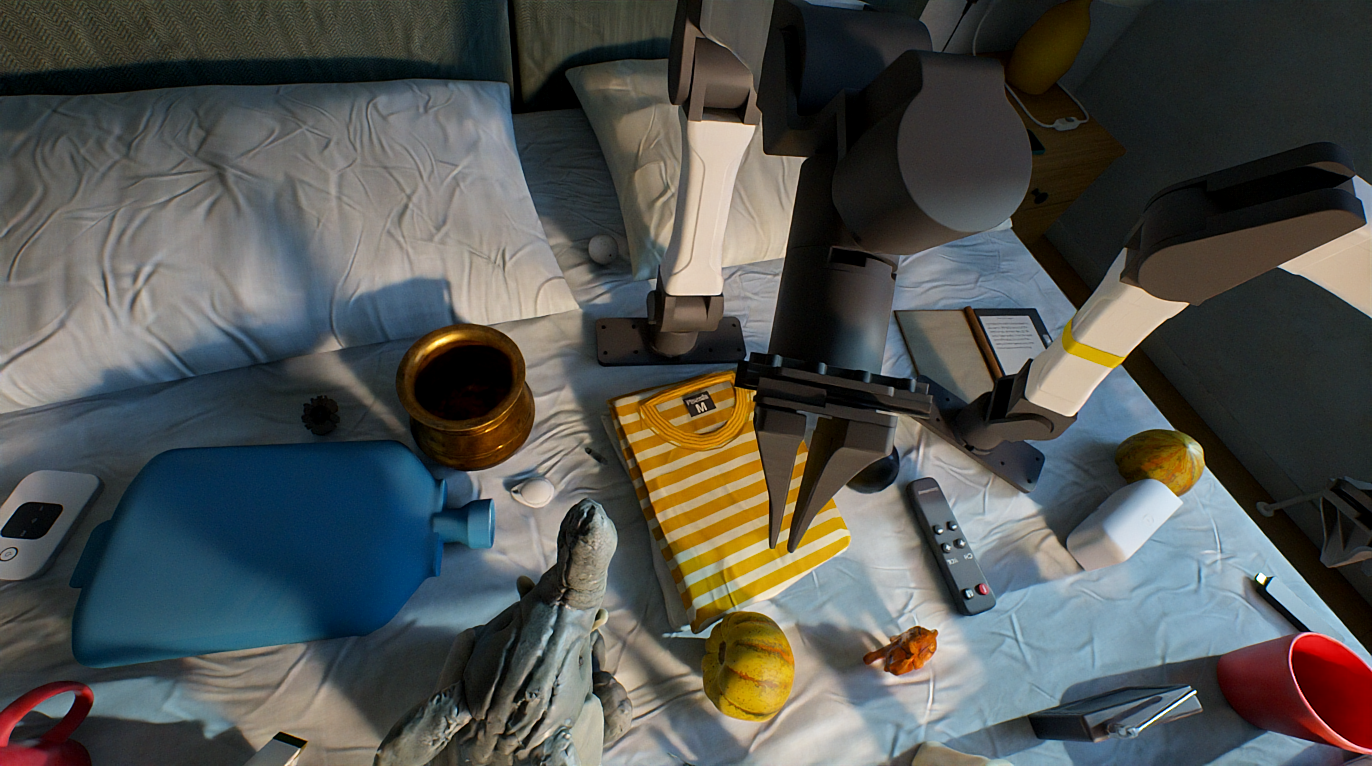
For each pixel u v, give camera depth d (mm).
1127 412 894
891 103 230
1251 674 662
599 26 970
